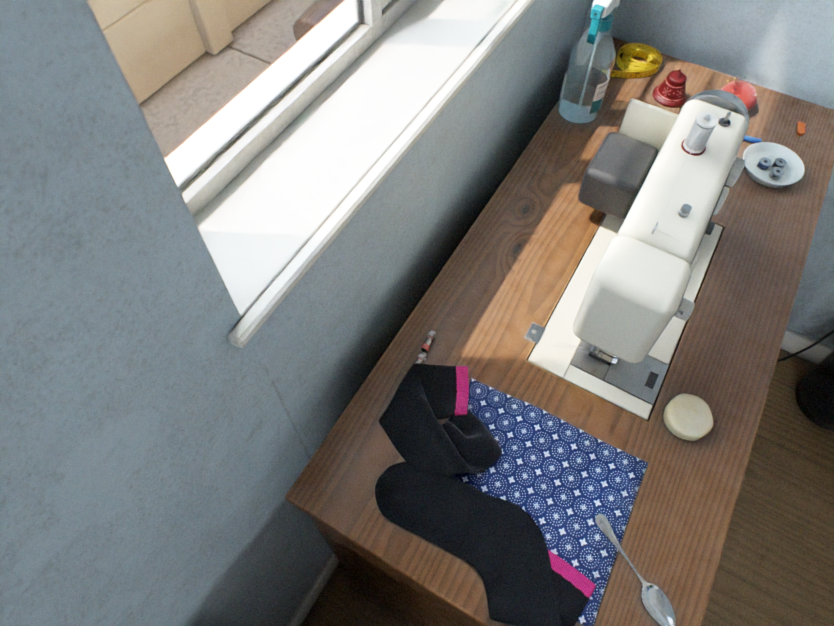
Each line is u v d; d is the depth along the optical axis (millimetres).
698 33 1223
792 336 1681
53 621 532
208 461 657
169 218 443
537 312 893
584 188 921
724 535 726
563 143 1087
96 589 570
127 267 426
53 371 407
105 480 509
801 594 1390
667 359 854
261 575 989
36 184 338
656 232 701
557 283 922
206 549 752
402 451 775
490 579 690
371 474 760
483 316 888
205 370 574
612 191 896
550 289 915
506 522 727
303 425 865
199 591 790
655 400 831
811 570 1418
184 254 475
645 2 1232
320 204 667
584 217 993
